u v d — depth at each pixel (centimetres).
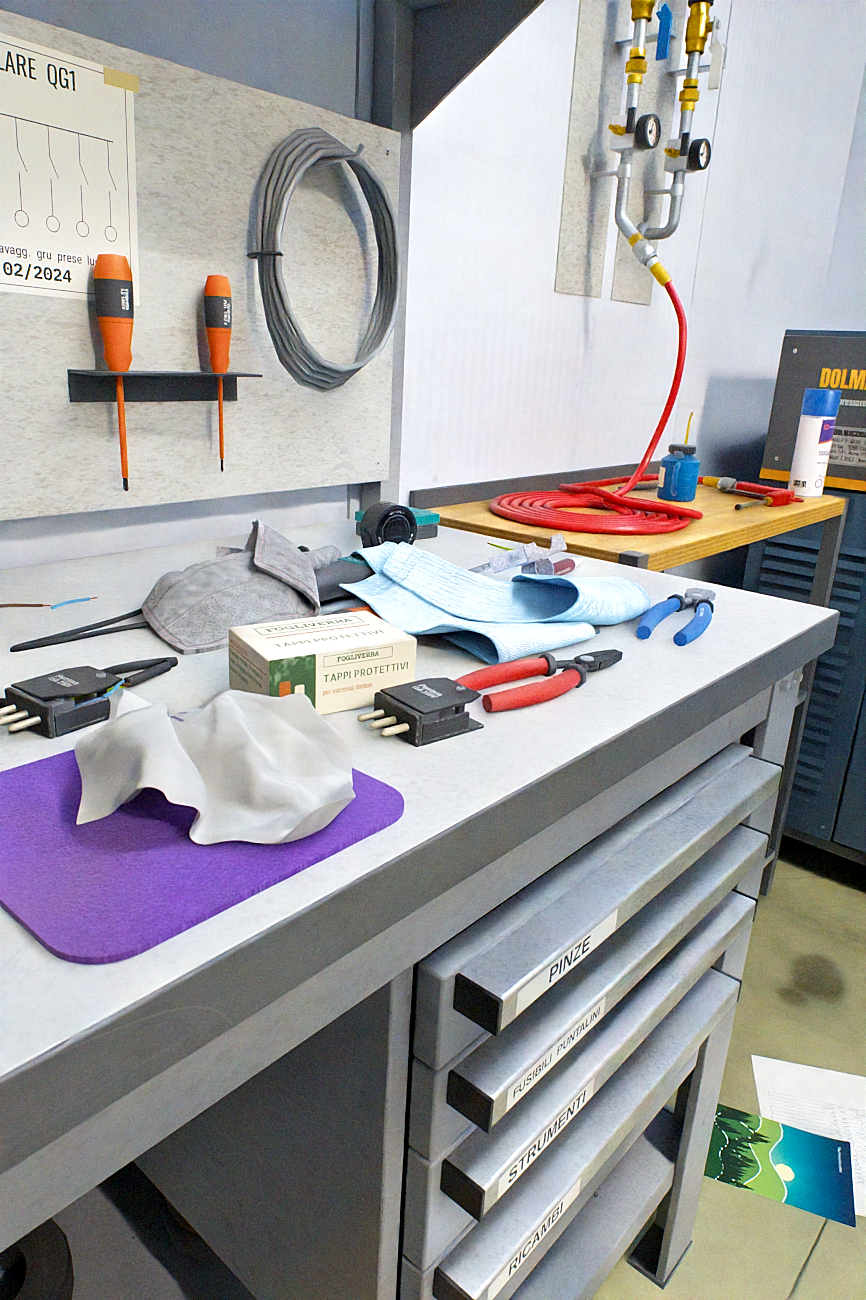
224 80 90.5
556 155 142.6
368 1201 59.8
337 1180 61.9
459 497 142.9
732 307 203.2
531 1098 64.2
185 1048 35.4
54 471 87.2
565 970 57.9
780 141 200.8
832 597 188.7
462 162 127.1
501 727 58.7
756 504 151.6
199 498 100.6
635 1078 79.4
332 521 124.2
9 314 80.5
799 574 192.3
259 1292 73.8
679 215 160.3
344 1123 59.8
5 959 34.8
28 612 77.5
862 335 174.5
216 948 36.0
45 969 34.3
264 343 102.1
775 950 181.2
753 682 76.3
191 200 91.0
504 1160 59.2
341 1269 64.1
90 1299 90.1
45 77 77.9
